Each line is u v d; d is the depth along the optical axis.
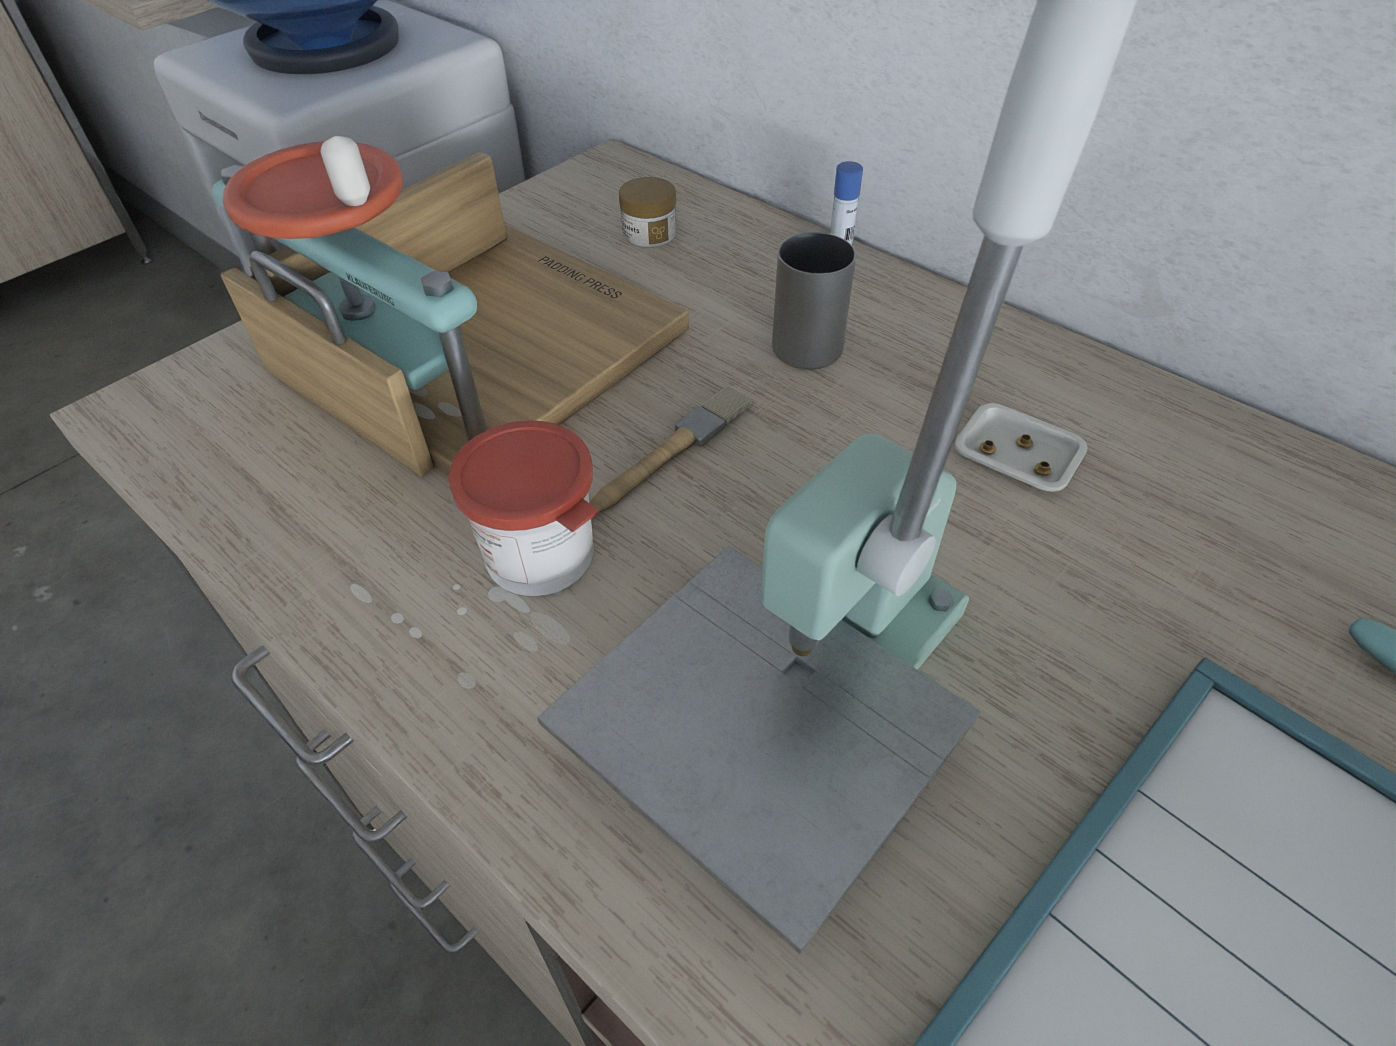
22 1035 1.247
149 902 1.367
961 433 0.723
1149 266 0.760
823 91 0.877
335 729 0.808
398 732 0.560
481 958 1.308
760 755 0.515
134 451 0.736
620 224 0.970
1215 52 0.640
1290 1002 0.444
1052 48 0.288
